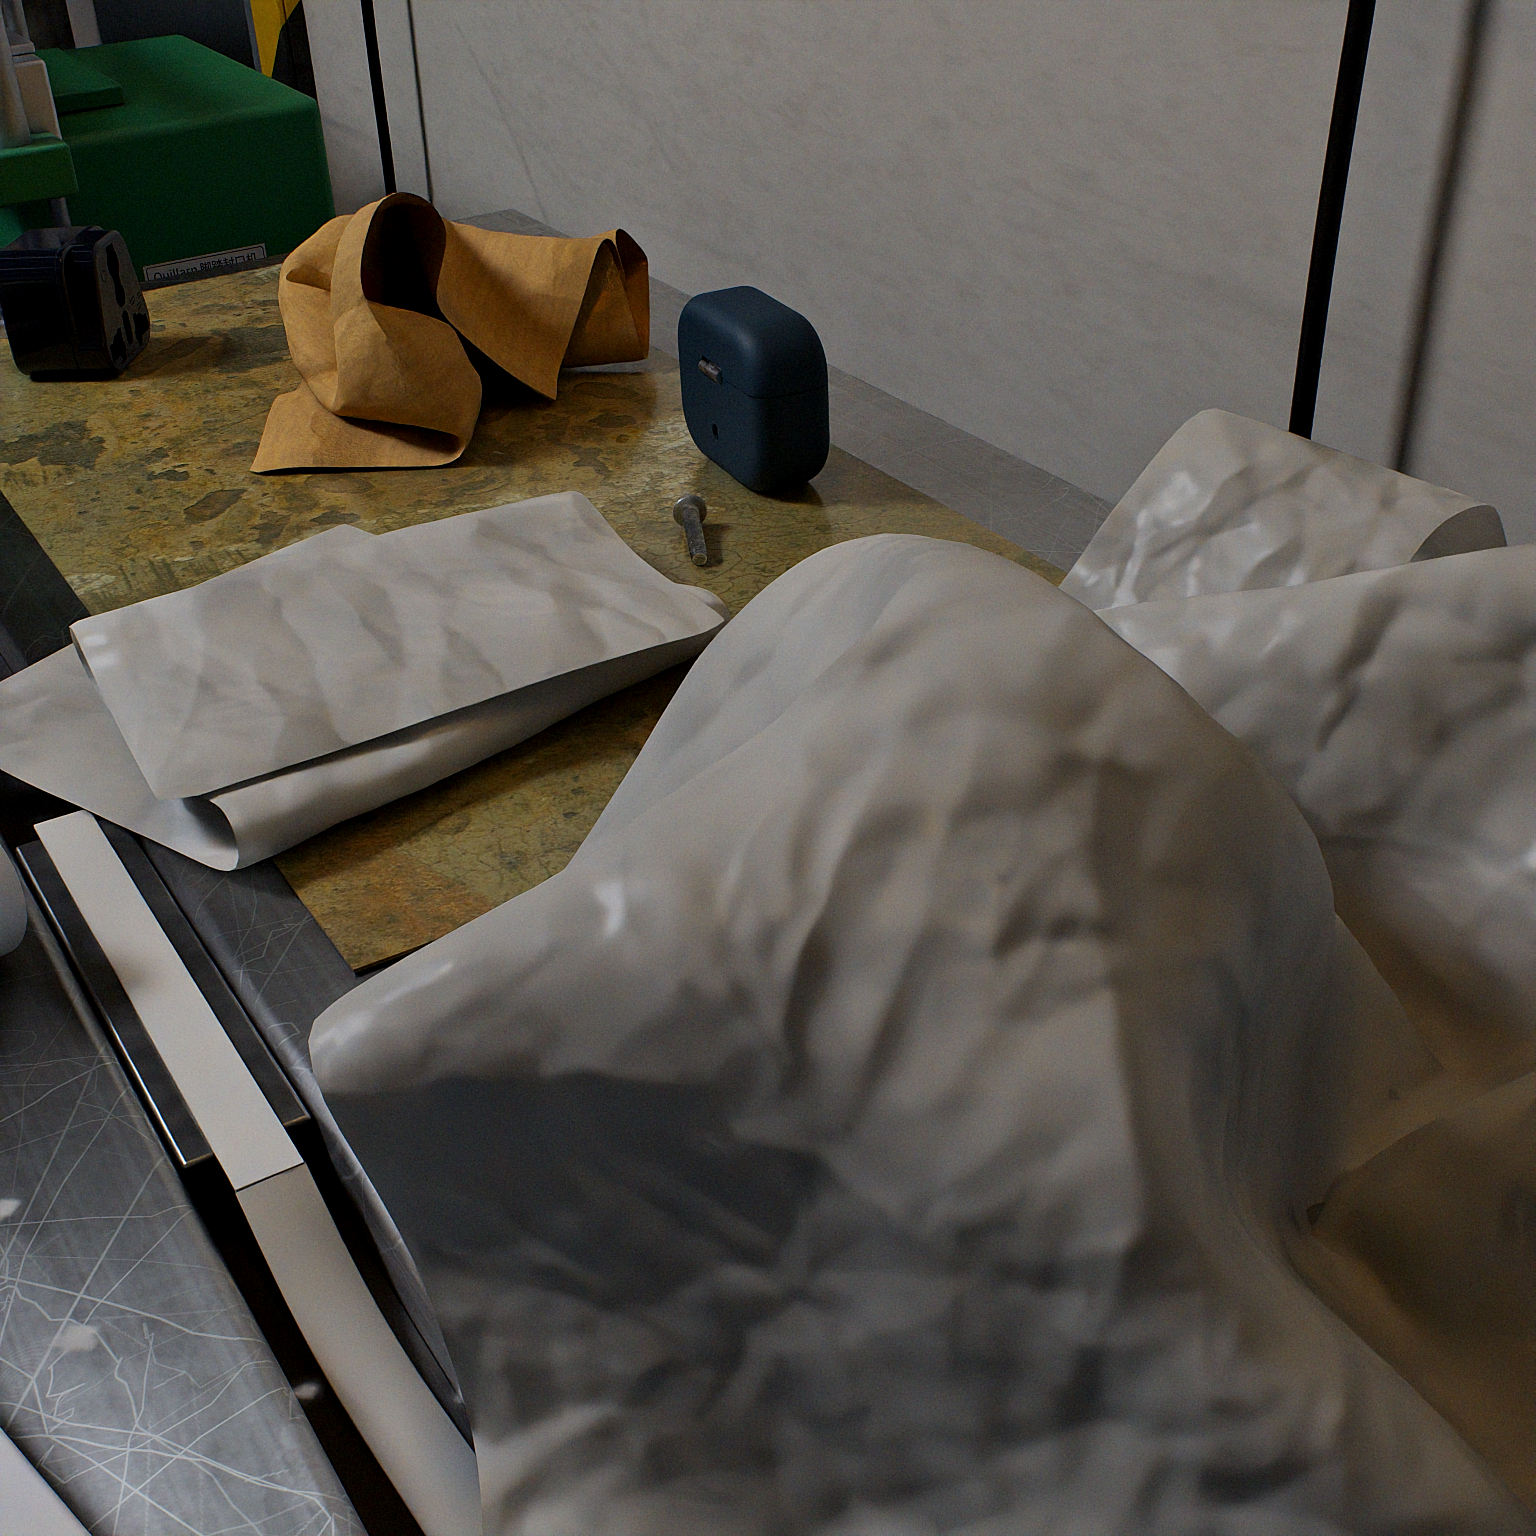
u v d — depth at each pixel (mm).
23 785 476
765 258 831
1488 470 535
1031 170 663
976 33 666
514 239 638
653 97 873
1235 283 596
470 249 639
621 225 938
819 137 768
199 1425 283
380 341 569
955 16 673
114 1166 331
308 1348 318
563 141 964
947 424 602
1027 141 660
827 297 798
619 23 879
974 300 713
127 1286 307
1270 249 579
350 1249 337
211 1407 286
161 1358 294
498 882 396
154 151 918
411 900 392
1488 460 534
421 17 1068
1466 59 501
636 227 925
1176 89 593
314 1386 312
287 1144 334
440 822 417
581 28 912
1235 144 579
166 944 386
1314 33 541
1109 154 627
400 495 570
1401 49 517
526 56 971
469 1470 294
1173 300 622
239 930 389
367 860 406
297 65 1235
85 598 520
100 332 656
